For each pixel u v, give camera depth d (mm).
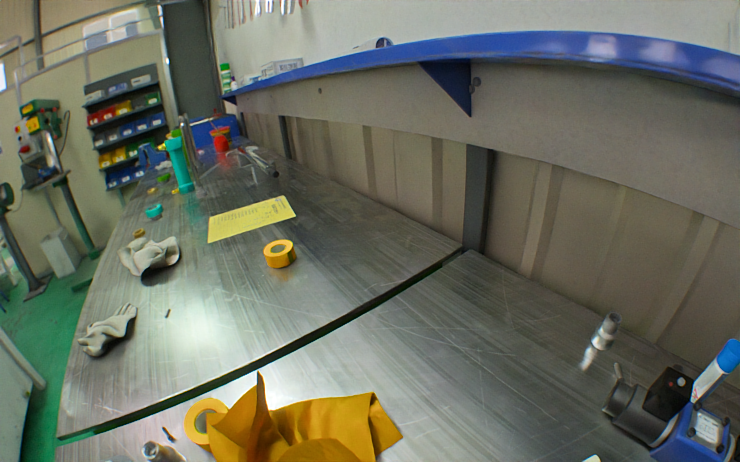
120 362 274
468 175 439
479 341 309
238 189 855
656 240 252
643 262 272
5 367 519
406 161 606
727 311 174
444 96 401
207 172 1098
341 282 430
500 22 284
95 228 2114
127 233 642
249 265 483
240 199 775
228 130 1611
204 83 2379
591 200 317
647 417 144
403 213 680
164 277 456
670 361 210
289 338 335
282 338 335
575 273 365
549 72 264
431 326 340
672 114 172
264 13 860
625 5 166
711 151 148
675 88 161
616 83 209
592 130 249
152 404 230
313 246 527
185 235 604
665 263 246
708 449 84
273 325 356
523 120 315
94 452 150
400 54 295
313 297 403
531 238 399
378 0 424
